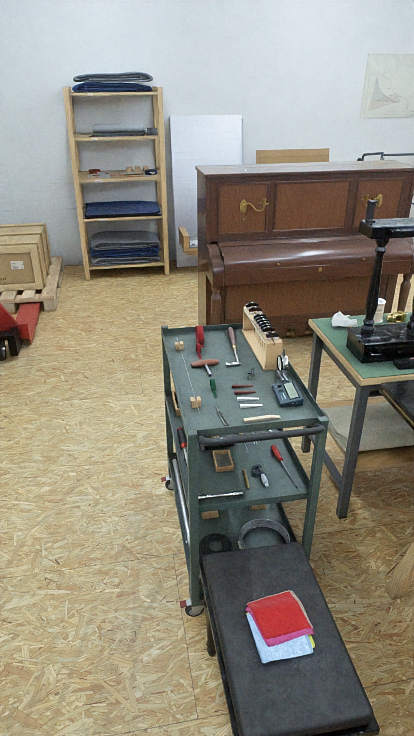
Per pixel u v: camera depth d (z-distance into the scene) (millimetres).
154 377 3595
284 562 1618
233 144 5385
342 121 5520
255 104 5294
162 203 5065
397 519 2433
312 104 5387
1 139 5055
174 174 5385
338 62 5238
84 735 1637
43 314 4562
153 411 3229
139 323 4388
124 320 4444
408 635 1927
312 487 1722
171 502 2536
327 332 2399
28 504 2527
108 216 5062
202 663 1838
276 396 1753
